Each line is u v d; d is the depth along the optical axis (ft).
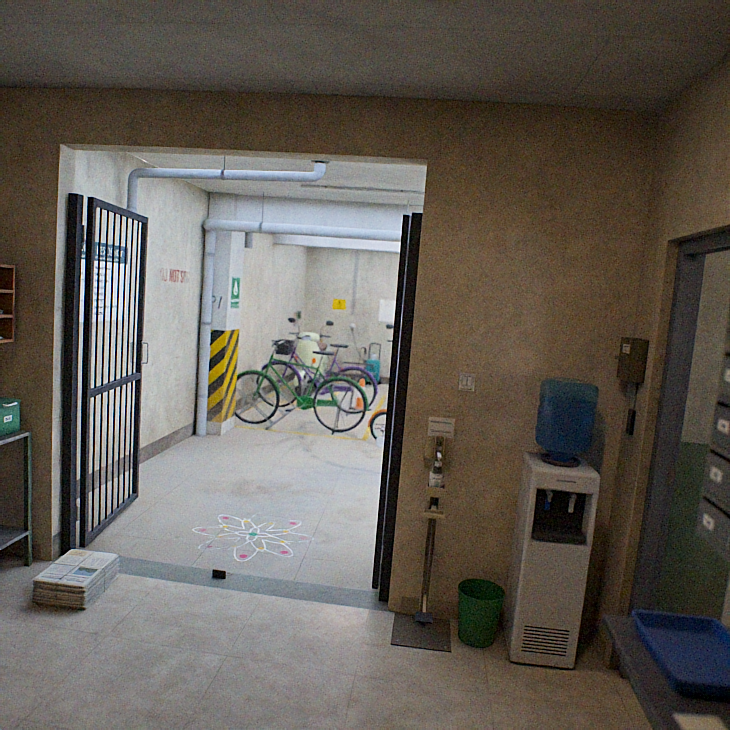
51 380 10.808
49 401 10.855
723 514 5.119
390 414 10.691
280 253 31.382
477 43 7.322
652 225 9.067
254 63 8.570
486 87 8.815
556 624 8.967
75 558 10.472
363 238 19.773
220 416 21.796
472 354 9.873
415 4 6.457
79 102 10.216
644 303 9.149
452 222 9.694
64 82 9.924
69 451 11.244
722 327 9.364
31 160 10.426
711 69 7.302
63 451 11.259
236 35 7.626
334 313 38.064
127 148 10.400
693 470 9.642
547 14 6.413
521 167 9.480
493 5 6.328
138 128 10.140
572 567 8.850
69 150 10.619
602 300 9.543
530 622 9.011
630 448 9.193
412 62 8.104
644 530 8.704
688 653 5.160
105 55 8.589
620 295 9.502
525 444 9.921
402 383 10.365
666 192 8.582
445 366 9.945
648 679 4.767
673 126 8.480
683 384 8.428
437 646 9.461
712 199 7.054
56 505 11.218
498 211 9.592
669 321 8.504
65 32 7.813
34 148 10.397
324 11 6.790
